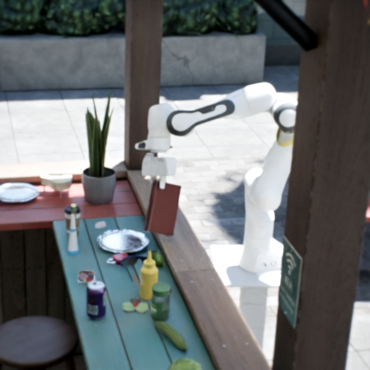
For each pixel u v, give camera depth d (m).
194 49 8.780
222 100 3.330
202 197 6.399
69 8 8.379
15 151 7.093
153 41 3.953
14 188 4.003
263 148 7.370
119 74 8.705
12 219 3.743
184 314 3.096
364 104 1.885
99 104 8.281
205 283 3.201
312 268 2.017
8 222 3.715
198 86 8.934
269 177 3.430
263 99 3.351
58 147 7.211
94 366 2.790
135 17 3.892
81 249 3.516
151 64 3.992
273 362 2.253
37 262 4.258
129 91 4.028
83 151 7.150
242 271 3.591
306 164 1.958
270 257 3.572
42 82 8.562
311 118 1.914
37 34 8.583
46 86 8.587
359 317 4.956
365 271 5.460
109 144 7.317
